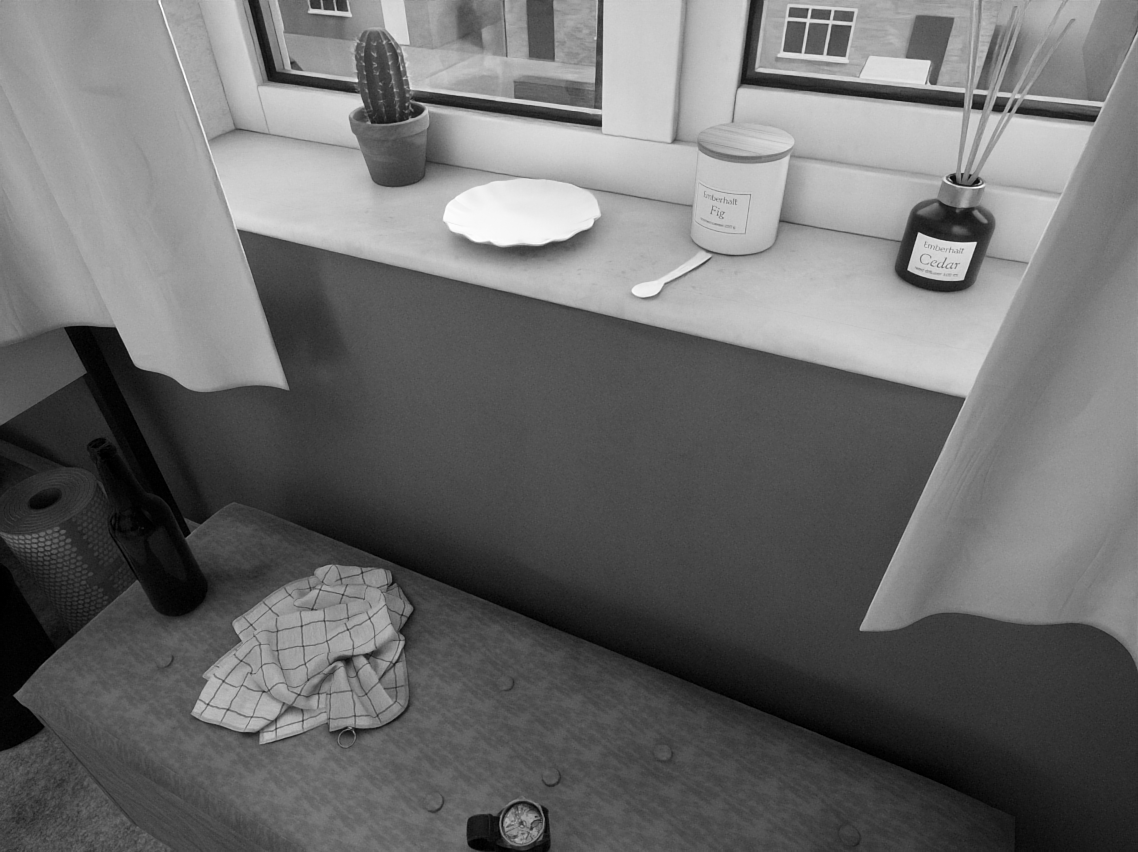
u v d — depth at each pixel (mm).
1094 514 540
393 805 783
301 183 897
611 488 884
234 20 946
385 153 849
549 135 847
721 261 725
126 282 873
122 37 680
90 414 1400
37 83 743
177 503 1463
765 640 922
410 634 940
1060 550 571
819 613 853
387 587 999
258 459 1218
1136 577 590
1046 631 729
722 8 712
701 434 775
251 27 963
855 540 767
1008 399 477
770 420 727
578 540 970
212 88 1007
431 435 977
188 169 754
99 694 888
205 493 1380
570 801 784
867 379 656
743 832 759
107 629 958
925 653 817
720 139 697
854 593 811
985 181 636
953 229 634
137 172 746
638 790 787
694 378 737
